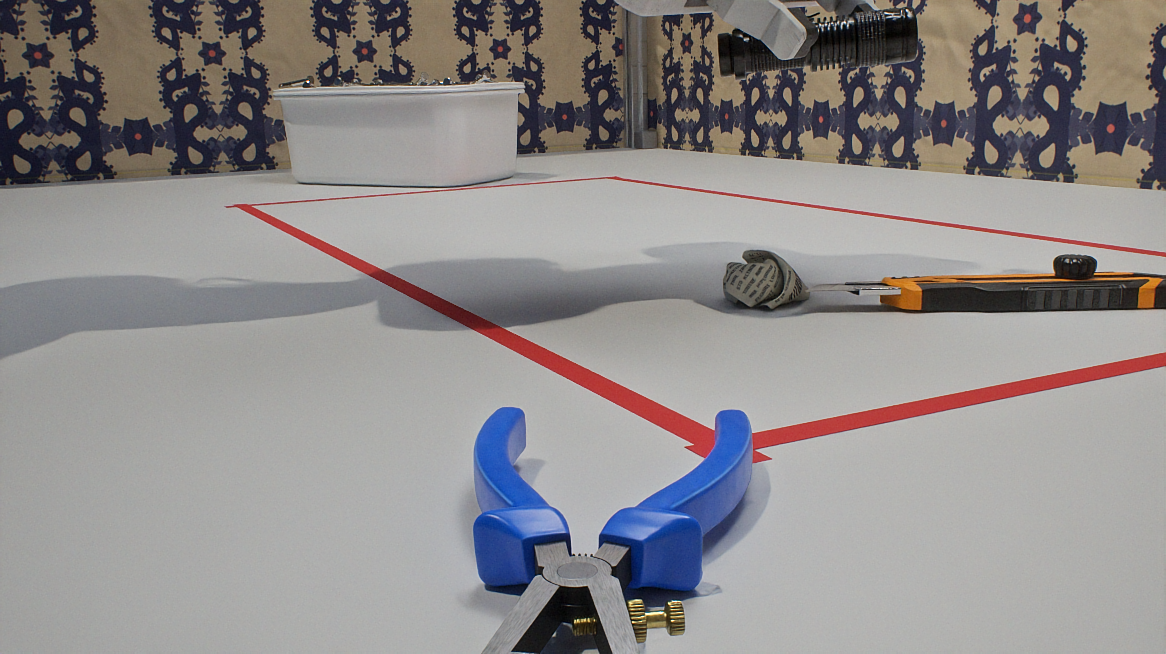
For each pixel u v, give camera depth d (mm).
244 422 410
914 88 1283
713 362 474
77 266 778
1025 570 273
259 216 1036
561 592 238
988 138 1196
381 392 444
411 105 1236
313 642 248
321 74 1596
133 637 253
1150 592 261
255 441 388
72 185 1415
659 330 536
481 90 1248
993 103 1185
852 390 428
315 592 272
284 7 1556
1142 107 1033
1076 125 1098
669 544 259
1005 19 1158
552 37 1745
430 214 1017
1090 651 236
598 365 475
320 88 1278
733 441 315
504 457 308
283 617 260
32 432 406
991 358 468
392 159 1266
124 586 279
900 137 1312
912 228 841
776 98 1510
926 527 300
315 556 293
